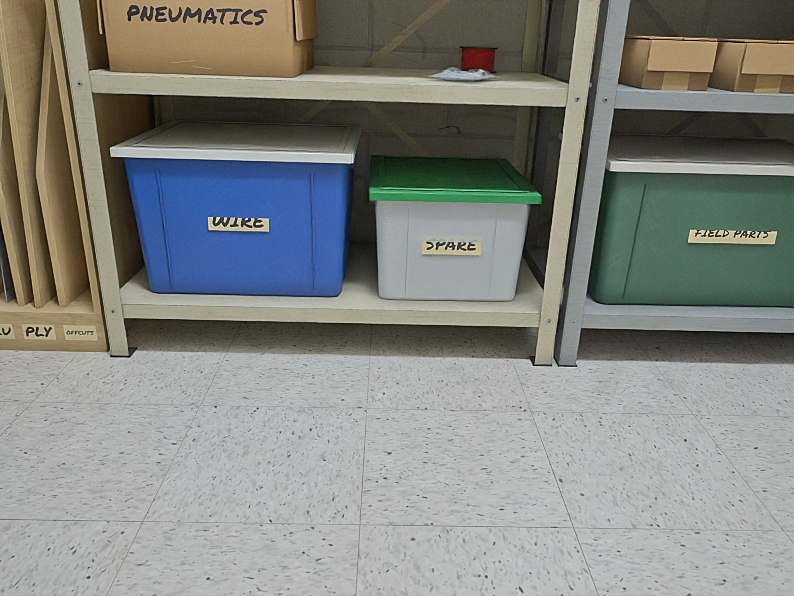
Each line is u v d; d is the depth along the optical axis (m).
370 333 1.509
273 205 1.297
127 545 0.882
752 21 1.569
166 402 1.212
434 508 0.968
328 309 1.335
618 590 0.837
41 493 0.972
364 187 1.709
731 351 1.480
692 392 1.305
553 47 1.578
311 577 0.841
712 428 1.188
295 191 1.285
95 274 1.318
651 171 1.262
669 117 1.651
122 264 1.451
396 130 1.644
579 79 1.169
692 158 1.322
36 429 1.121
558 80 1.454
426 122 1.648
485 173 1.465
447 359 1.403
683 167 1.261
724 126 1.662
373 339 1.480
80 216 1.272
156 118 1.596
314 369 1.344
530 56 1.585
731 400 1.281
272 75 1.214
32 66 1.263
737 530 0.945
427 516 0.952
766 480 1.053
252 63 1.207
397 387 1.288
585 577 0.855
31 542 0.882
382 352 1.423
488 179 1.408
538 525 0.942
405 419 1.184
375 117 1.642
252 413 1.187
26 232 1.302
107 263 1.288
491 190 1.300
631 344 1.497
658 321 1.355
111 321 1.336
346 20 1.556
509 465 1.069
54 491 0.977
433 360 1.396
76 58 1.145
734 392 1.310
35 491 0.976
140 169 1.263
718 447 1.134
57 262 1.339
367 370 1.347
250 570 0.849
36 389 1.240
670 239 1.336
